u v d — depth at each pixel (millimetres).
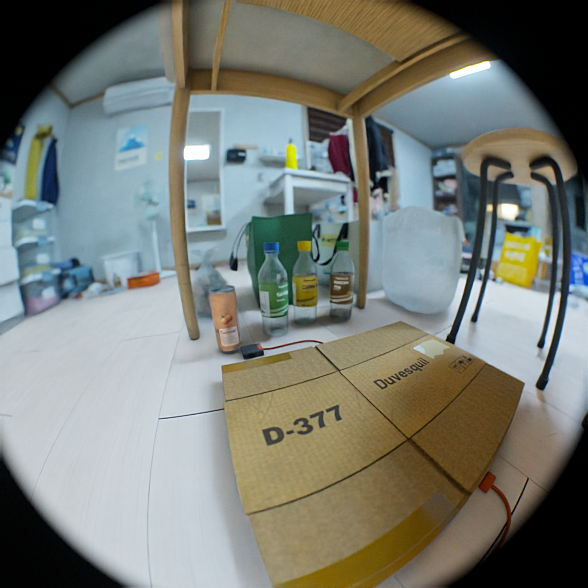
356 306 634
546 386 144
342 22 108
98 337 436
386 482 114
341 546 70
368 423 181
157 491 118
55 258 1157
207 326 521
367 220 523
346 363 293
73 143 918
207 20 109
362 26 108
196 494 126
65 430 140
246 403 222
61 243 1215
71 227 1232
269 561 62
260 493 117
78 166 1059
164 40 125
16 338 344
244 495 114
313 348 344
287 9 89
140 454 155
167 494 119
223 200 1709
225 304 352
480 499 73
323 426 185
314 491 117
